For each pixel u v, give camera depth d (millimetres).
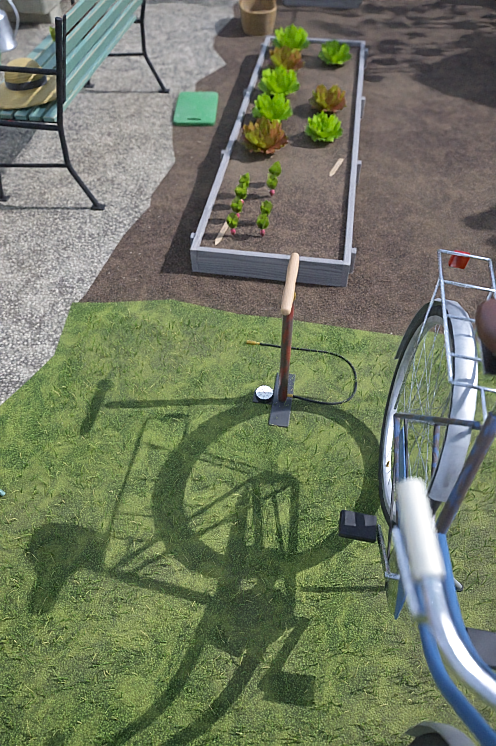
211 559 1631
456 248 2544
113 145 3152
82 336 2205
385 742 1331
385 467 1766
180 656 1466
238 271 2412
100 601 1557
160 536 1677
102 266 2480
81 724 1370
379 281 2404
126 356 2137
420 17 4378
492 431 1062
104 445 1883
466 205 2759
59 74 2265
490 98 3490
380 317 2264
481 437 1080
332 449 1867
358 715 1379
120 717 1379
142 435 1907
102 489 1778
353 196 2604
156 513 1724
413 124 3284
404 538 1286
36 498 1759
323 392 2020
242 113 3131
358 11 4470
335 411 1966
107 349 2161
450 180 2902
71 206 2775
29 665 1455
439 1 4605
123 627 1513
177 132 3241
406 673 1437
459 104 3441
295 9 4507
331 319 2259
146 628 1511
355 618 1524
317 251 2384
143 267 2473
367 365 2101
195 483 1789
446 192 2832
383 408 1973
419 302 2319
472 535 1673
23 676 1439
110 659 1463
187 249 2552
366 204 2769
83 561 1630
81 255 2530
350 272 2438
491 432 1064
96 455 1858
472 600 1553
